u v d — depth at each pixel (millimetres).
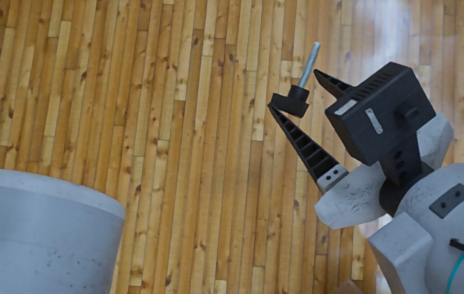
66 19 1097
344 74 1058
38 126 1057
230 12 1089
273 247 1001
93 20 1095
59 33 1092
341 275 988
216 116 1050
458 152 1023
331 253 995
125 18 1094
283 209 1013
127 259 1005
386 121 670
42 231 488
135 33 1087
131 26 1090
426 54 1060
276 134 1040
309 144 811
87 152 1045
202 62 1071
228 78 1064
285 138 1038
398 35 1069
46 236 488
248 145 1038
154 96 1061
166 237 1010
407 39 1067
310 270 991
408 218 675
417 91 672
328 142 1034
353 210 751
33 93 1070
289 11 1085
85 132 1052
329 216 756
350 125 661
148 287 994
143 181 1031
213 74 1066
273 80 1060
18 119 1061
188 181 1028
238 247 1003
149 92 1063
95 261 506
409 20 1074
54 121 1058
